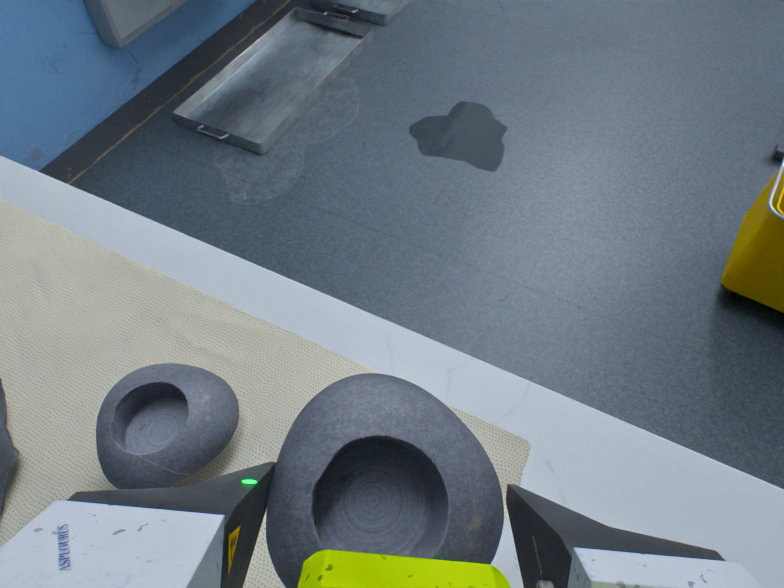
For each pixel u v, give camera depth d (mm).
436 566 93
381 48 2153
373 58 2113
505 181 1709
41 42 1491
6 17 1391
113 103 1766
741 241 1359
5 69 1434
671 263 1512
